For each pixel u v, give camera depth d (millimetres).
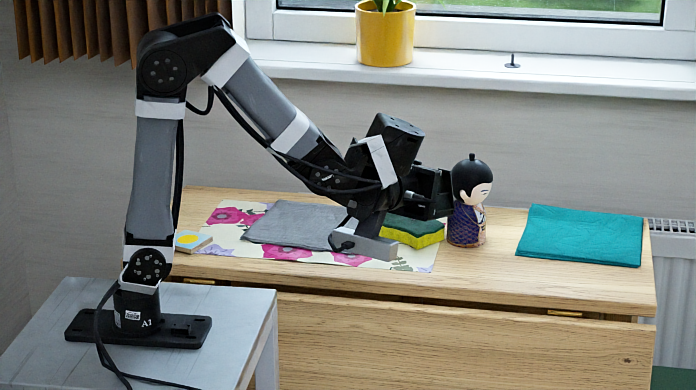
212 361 1506
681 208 2088
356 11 2073
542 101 2063
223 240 1890
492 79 2024
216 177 2243
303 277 1779
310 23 2226
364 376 1792
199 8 2015
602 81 2002
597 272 1782
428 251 1850
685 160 2054
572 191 2116
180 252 1852
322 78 2083
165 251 1510
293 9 2250
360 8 2111
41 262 2394
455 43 2187
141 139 1453
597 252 1835
